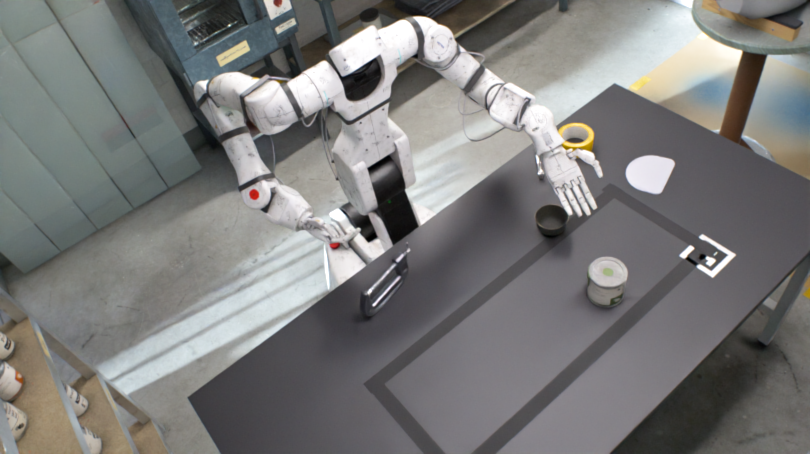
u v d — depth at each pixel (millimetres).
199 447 2337
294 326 1692
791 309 2268
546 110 1486
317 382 1571
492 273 1688
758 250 1586
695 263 1595
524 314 1591
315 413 1518
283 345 1659
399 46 1556
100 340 2747
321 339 1650
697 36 3353
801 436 1985
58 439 1480
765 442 1994
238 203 3150
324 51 3444
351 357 1600
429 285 1700
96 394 1972
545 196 1828
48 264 3115
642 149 1878
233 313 2712
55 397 1559
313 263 2813
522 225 1775
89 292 2943
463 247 1762
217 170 3343
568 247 1698
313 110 1519
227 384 1613
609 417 1385
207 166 3380
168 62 2785
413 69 3608
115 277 2975
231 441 1509
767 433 2011
